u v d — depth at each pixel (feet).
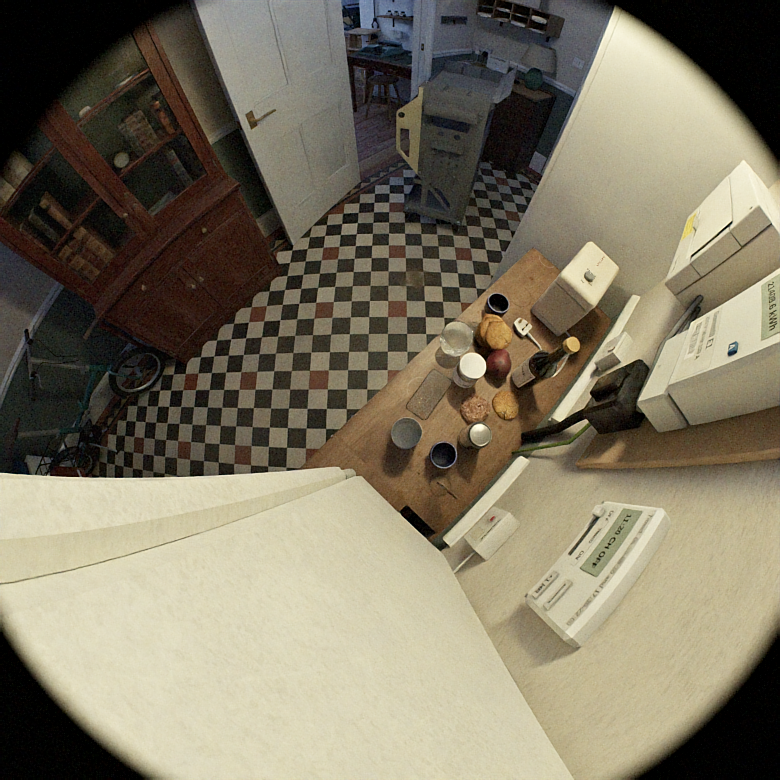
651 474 0.867
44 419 3.849
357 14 4.564
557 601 0.696
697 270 0.890
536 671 0.585
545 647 0.651
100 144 1.832
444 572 1.389
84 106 1.113
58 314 3.138
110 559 0.178
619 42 0.612
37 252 1.727
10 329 2.241
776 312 0.331
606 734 0.239
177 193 3.411
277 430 5.379
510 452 2.690
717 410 0.600
